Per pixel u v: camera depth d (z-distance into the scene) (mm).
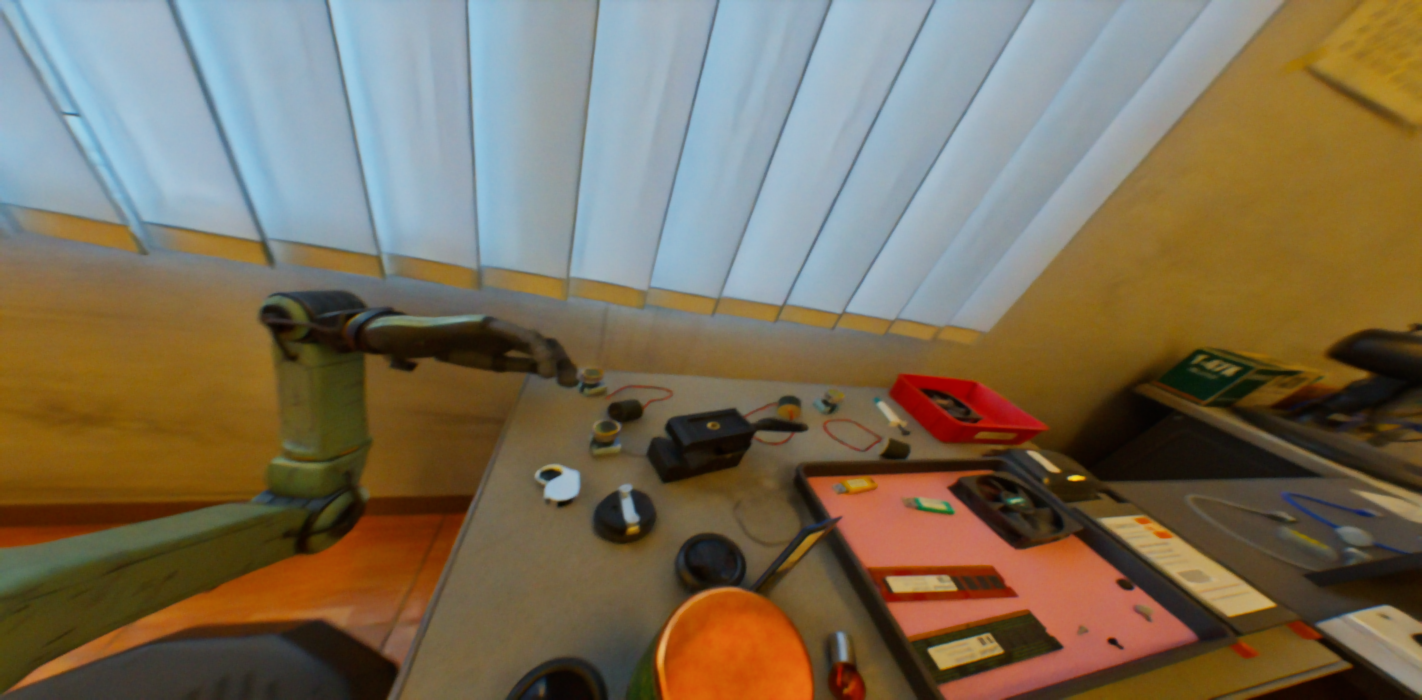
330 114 401
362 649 573
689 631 196
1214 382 967
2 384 591
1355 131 716
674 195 526
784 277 623
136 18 341
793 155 516
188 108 381
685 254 578
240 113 398
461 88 400
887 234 596
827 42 444
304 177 438
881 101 478
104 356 591
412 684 214
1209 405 990
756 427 430
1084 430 1293
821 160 520
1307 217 837
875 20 434
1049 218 645
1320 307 1066
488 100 425
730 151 495
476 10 380
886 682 262
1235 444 923
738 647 195
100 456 703
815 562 338
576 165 463
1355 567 421
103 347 582
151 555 300
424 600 792
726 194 527
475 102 425
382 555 855
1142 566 378
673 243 568
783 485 419
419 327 391
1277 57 604
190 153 406
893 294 685
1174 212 766
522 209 498
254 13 354
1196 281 909
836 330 813
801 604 301
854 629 291
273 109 398
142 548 295
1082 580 371
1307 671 337
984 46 460
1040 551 395
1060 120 543
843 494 415
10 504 737
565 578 283
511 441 398
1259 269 920
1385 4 576
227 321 588
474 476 915
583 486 364
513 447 391
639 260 557
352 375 465
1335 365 1302
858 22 435
